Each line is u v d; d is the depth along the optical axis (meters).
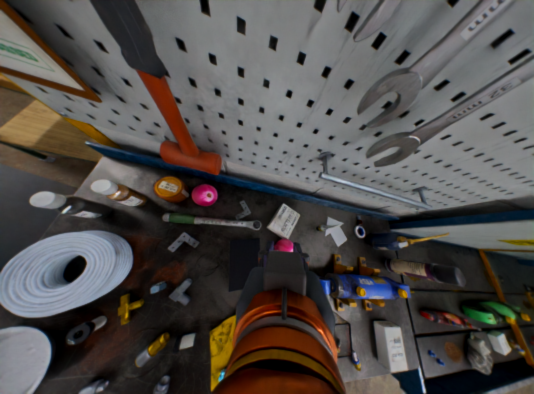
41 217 0.441
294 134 0.243
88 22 0.138
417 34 0.120
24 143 0.812
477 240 0.690
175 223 0.372
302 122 0.218
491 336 0.688
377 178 0.346
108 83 0.195
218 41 0.140
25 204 0.415
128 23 0.102
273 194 0.502
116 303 0.290
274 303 0.072
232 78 0.170
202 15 0.124
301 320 0.068
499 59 0.128
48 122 0.884
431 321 0.614
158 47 0.150
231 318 0.337
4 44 0.138
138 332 0.286
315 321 0.070
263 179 0.473
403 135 0.171
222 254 0.384
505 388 0.597
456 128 0.197
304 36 0.129
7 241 0.364
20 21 0.121
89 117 0.264
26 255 0.237
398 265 0.516
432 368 0.539
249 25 0.127
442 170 0.287
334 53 0.138
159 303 0.311
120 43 0.112
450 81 0.148
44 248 0.247
